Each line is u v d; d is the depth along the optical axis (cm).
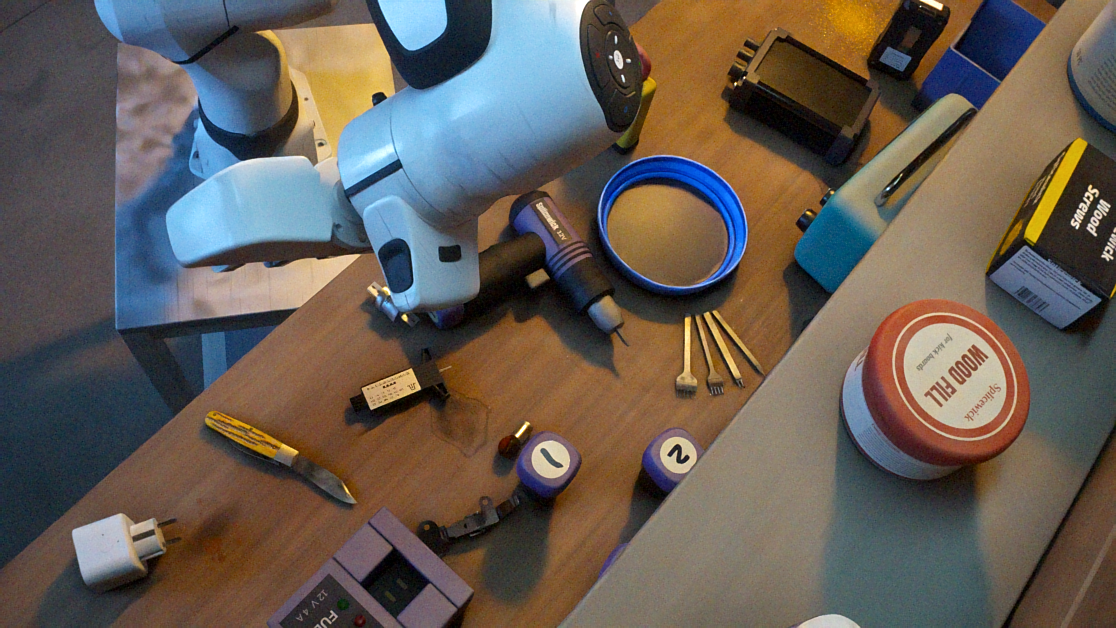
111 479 94.0
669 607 51.8
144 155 126.4
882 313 62.1
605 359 108.0
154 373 129.0
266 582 92.1
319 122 131.6
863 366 56.0
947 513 56.6
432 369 102.9
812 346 60.2
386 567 92.4
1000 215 67.1
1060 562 54.3
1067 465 59.2
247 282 120.7
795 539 54.5
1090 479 59.3
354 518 96.2
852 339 60.9
